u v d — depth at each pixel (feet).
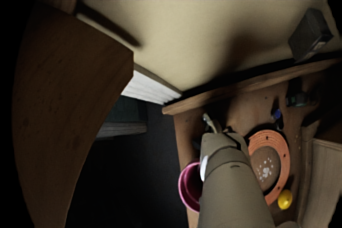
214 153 0.467
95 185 10.358
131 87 0.672
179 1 0.272
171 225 4.580
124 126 4.006
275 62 0.720
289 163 0.676
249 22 0.353
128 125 4.262
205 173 0.414
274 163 0.822
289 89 0.752
